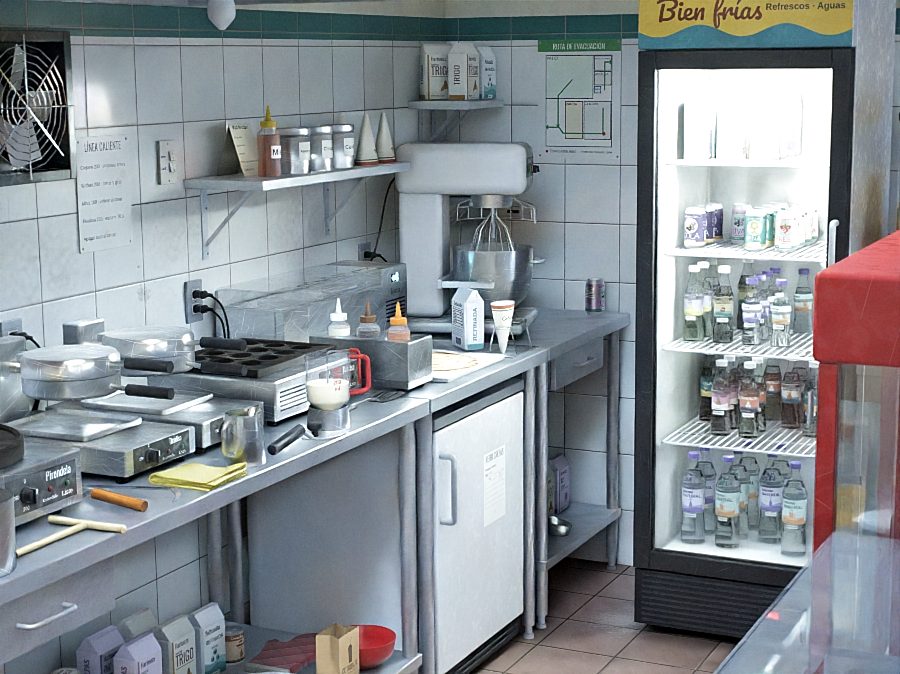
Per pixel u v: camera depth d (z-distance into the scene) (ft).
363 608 14.580
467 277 16.492
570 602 17.346
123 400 12.381
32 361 11.138
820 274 4.869
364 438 12.551
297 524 14.748
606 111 17.823
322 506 14.599
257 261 15.235
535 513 16.375
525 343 16.170
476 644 15.073
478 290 16.481
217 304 14.535
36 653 12.701
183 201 14.090
